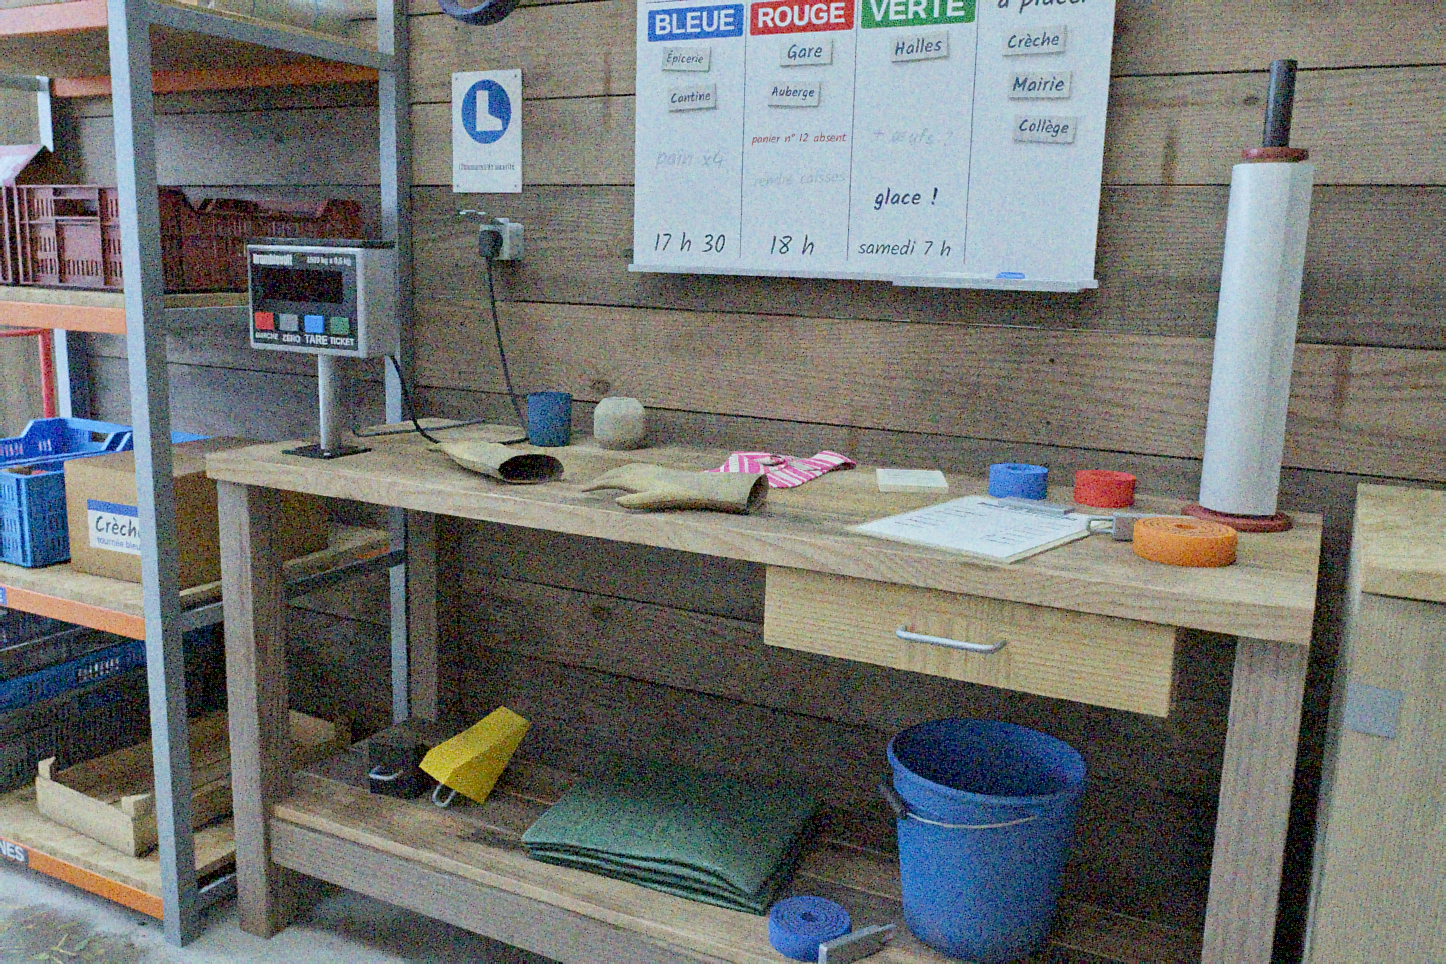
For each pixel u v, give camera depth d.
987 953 1.650
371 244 1.852
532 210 2.245
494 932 1.861
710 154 2.011
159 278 1.881
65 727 2.486
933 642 1.397
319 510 2.333
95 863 2.134
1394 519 1.438
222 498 1.972
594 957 1.777
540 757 2.287
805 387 2.046
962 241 1.841
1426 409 1.634
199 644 2.767
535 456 1.843
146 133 1.833
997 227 1.814
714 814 1.924
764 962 1.655
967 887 1.626
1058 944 1.707
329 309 1.881
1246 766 1.301
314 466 1.861
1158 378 1.785
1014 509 1.654
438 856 1.908
